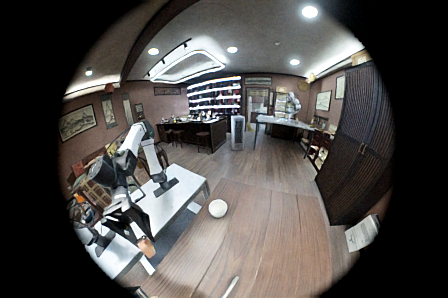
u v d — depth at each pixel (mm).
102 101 910
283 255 179
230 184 572
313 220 267
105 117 1150
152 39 548
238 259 199
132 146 217
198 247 240
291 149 2530
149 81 2158
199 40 971
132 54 566
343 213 388
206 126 2473
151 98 2512
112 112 1329
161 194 443
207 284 106
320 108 1755
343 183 551
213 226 332
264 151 2464
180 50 1164
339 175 661
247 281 116
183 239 261
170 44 866
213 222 350
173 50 1079
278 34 669
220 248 243
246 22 549
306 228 248
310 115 2446
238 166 1907
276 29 567
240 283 111
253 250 226
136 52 581
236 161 2076
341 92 796
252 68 2461
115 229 60
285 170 1688
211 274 144
